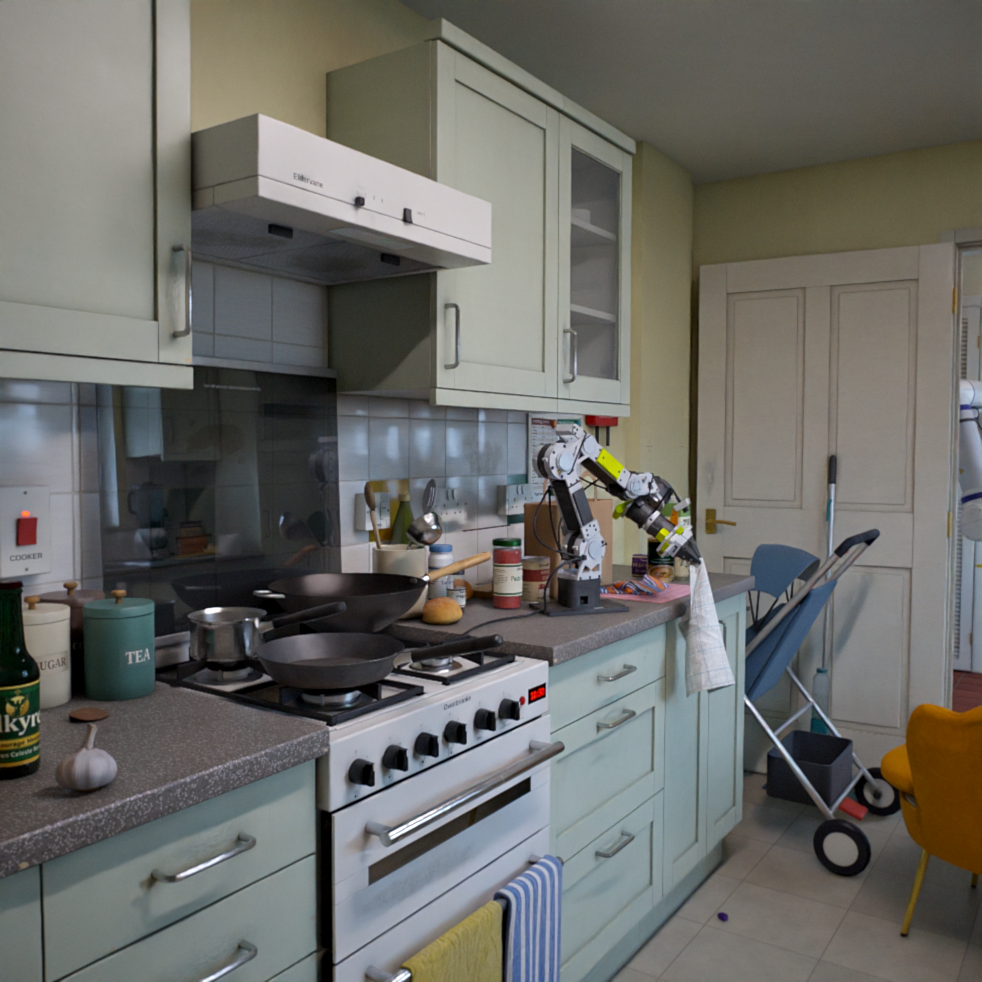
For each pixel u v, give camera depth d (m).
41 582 1.532
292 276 1.948
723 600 2.611
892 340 3.328
